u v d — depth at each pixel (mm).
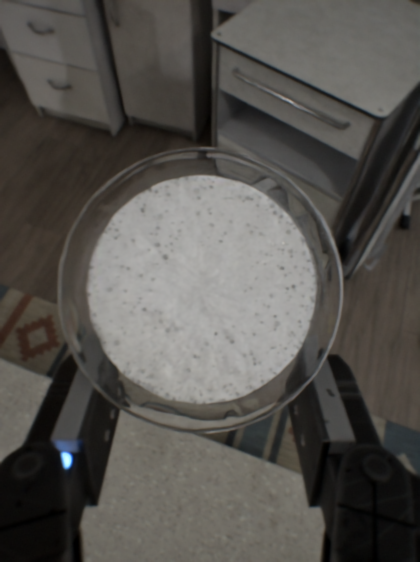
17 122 2115
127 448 501
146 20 1605
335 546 67
